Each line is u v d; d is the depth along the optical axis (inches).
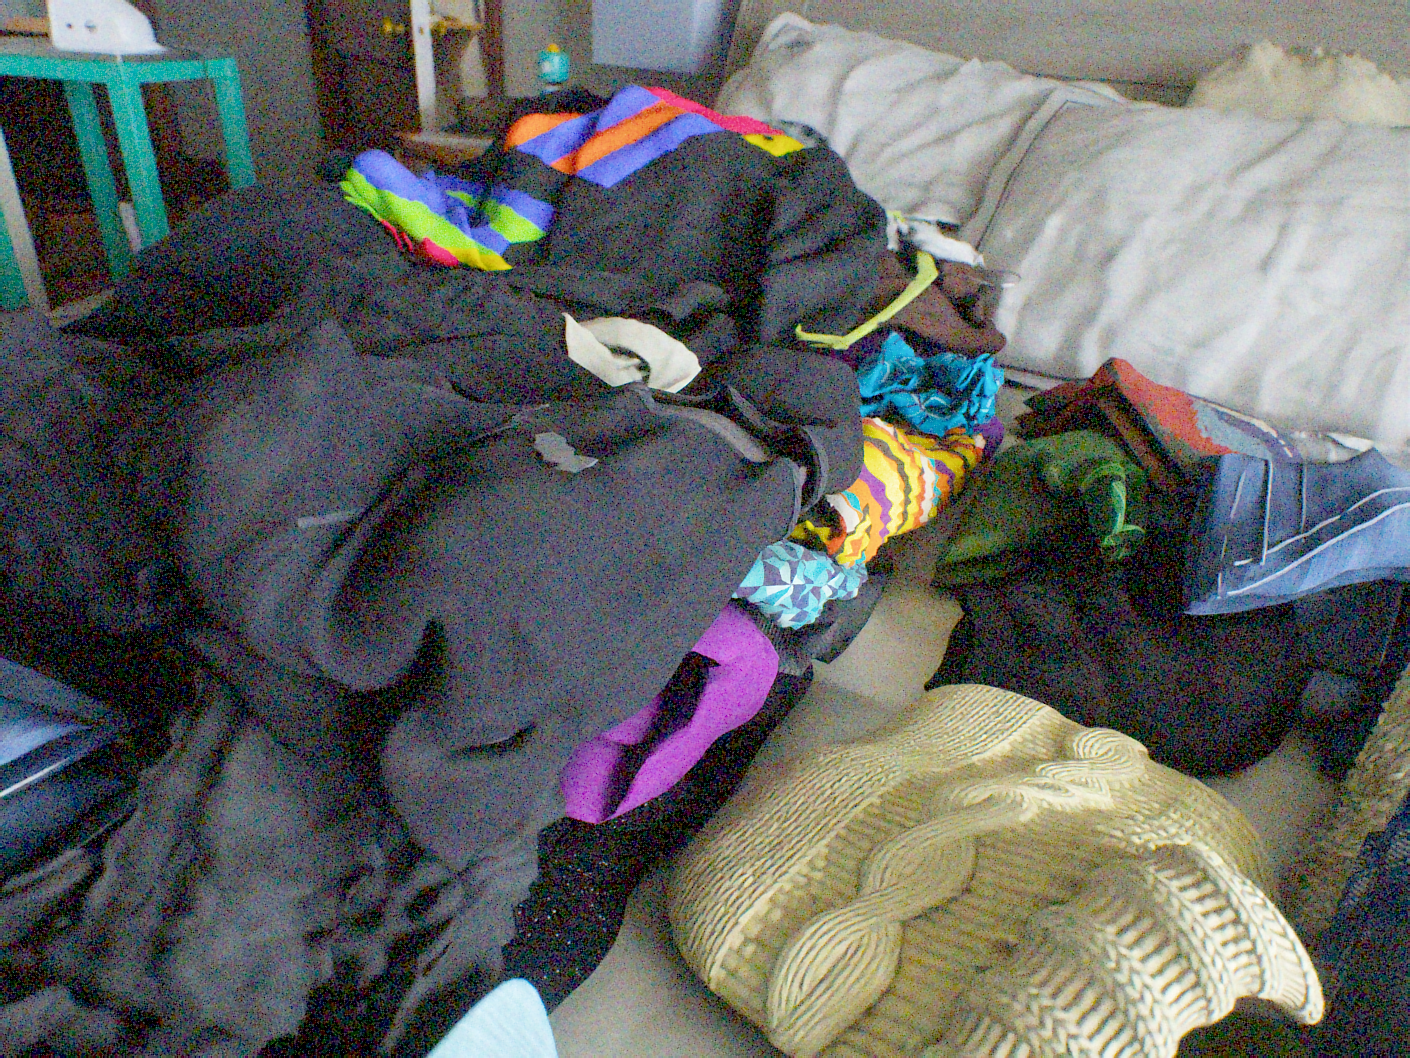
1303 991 11.96
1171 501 27.18
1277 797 21.23
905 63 59.71
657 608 14.11
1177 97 56.93
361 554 13.07
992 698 20.73
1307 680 21.85
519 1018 12.44
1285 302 38.99
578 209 43.95
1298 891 18.33
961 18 64.82
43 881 12.18
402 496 13.93
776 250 40.48
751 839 16.05
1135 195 43.64
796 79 60.42
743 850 15.88
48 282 103.94
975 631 24.27
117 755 16.65
